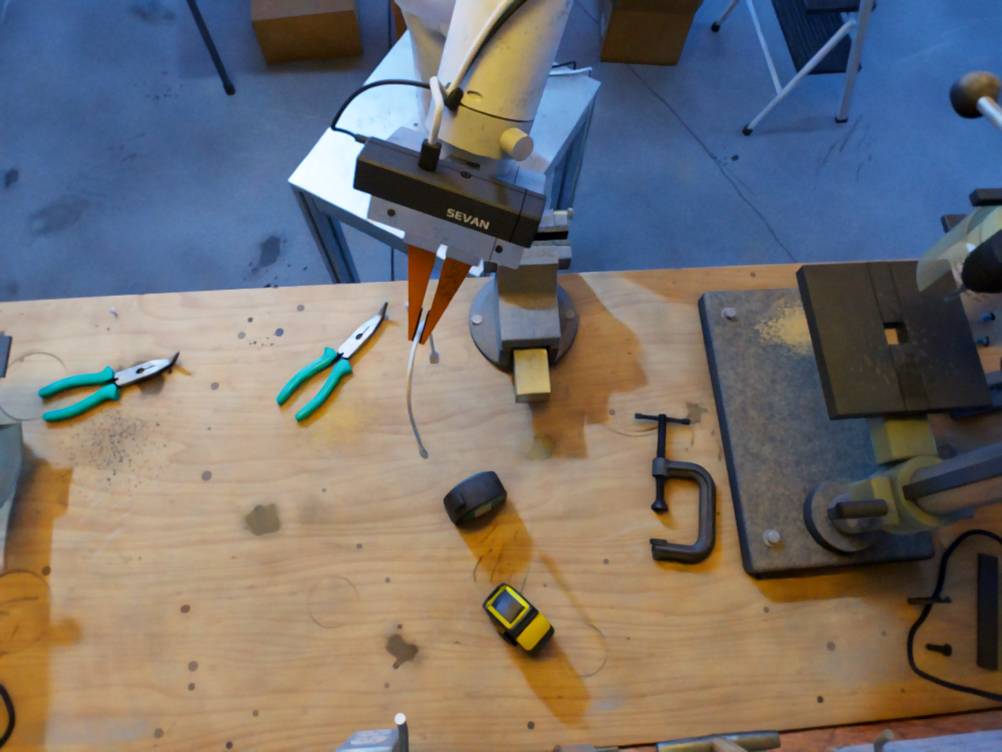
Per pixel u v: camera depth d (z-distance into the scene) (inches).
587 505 34.09
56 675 30.84
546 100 43.82
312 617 32.02
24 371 35.68
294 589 32.42
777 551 32.20
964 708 31.29
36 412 34.96
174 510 33.50
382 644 31.71
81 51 87.34
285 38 83.71
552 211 33.48
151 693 30.72
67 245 77.82
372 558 32.99
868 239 80.67
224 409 35.27
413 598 32.43
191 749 30.01
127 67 86.58
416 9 19.36
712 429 35.55
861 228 81.15
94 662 31.08
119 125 83.53
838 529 31.63
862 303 27.88
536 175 20.72
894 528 27.05
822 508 31.94
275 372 36.01
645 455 35.01
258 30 81.92
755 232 80.55
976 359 27.18
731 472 33.97
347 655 31.51
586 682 31.37
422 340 23.37
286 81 86.29
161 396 35.42
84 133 83.04
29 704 30.40
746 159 84.01
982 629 32.33
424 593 32.51
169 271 77.00
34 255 77.30
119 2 90.27
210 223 79.18
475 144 18.30
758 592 32.88
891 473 26.61
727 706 31.15
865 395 26.55
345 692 30.98
